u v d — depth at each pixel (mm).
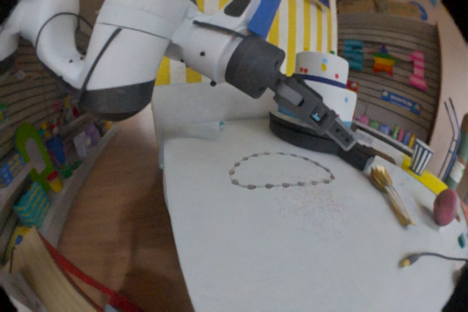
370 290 56
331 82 259
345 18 1064
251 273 98
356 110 1602
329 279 82
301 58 284
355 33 1152
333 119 111
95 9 1231
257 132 388
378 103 1249
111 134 2282
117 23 70
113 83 106
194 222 144
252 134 373
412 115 812
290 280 89
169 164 238
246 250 118
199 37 134
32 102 546
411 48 493
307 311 62
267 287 86
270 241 126
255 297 79
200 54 143
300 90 108
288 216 152
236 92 472
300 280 88
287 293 79
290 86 109
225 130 392
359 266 83
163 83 371
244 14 114
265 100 529
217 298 79
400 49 654
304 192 187
